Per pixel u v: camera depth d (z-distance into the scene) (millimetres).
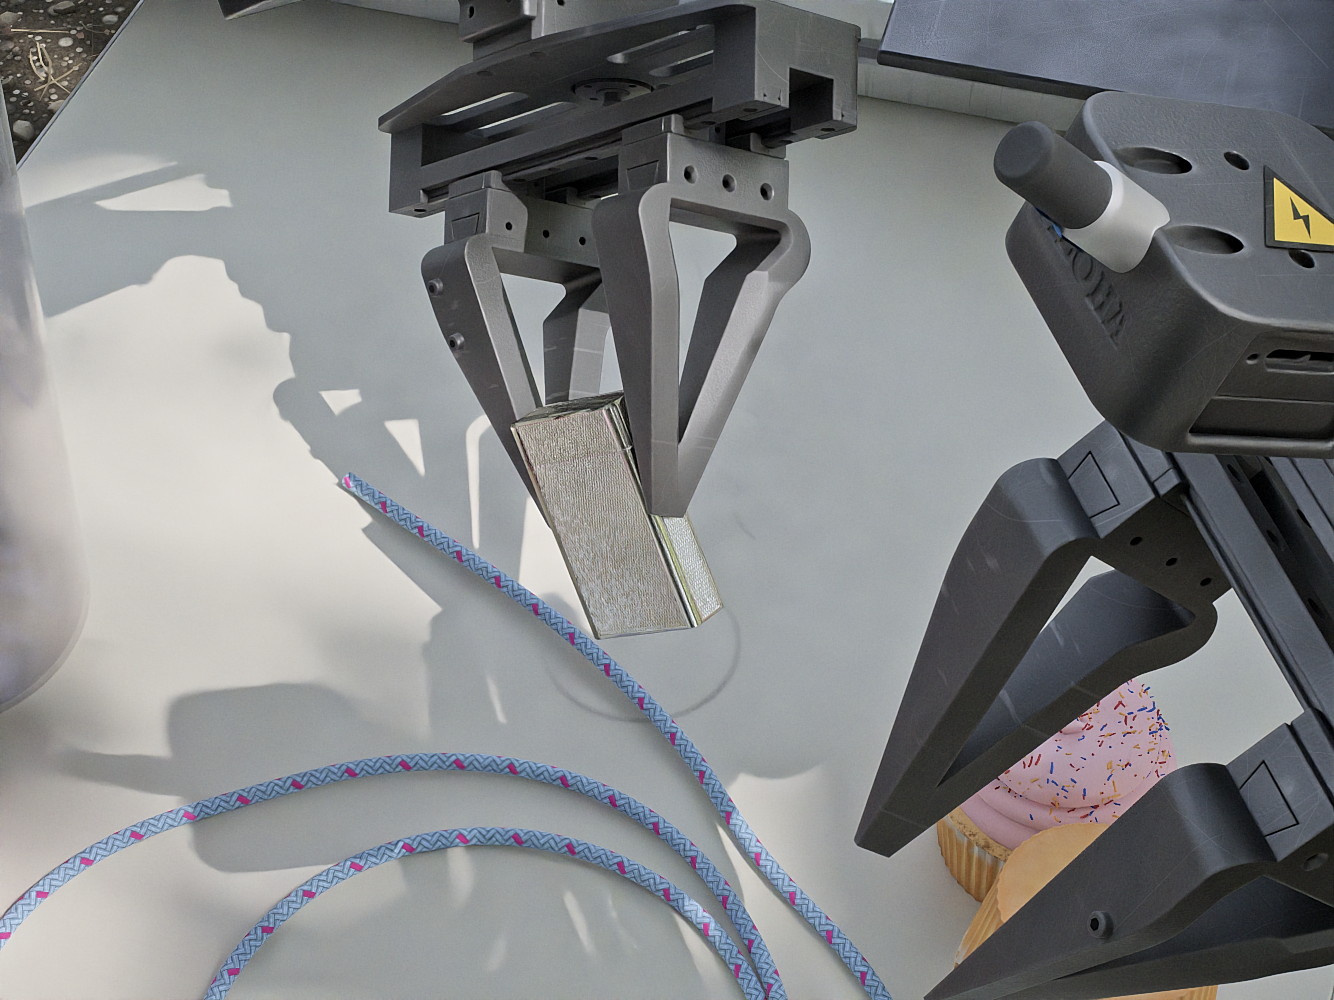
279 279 843
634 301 652
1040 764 664
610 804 713
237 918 693
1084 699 499
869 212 866
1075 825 651
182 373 816
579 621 757
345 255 850
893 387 816
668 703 738
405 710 736
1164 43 849
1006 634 476
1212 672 747
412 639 752
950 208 867
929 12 858
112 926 691
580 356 715
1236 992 682
